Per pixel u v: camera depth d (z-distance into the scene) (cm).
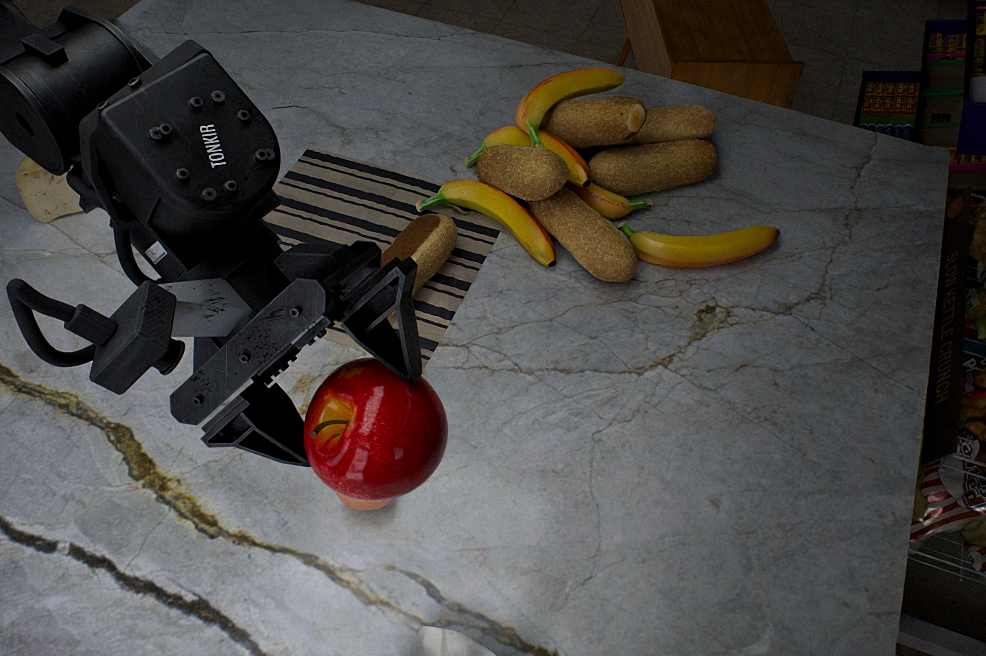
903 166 118.9
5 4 47.1
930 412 122.9
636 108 104.6
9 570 77.8
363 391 43.5
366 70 131.2
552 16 308.0
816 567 79.8
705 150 112.9
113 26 42.6
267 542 80.4
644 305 100.8
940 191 115.6
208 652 73.5
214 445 47.0
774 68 191.1
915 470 86.8
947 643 152.3
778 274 104.6
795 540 81.6
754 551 80.8
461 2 313.1
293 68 131.3
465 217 109.9
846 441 89.0
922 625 154.5
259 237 43.2
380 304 43.9
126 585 77.3
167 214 37.9
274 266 43.4
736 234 104.0
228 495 83.5
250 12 141.9
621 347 96.7
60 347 95.0
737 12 207.1
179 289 38.3
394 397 43.4
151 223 39.7
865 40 303.0
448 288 101.8
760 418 90.7
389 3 311.8
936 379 126.2
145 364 34.8
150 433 88.0
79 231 107.2
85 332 34.9
